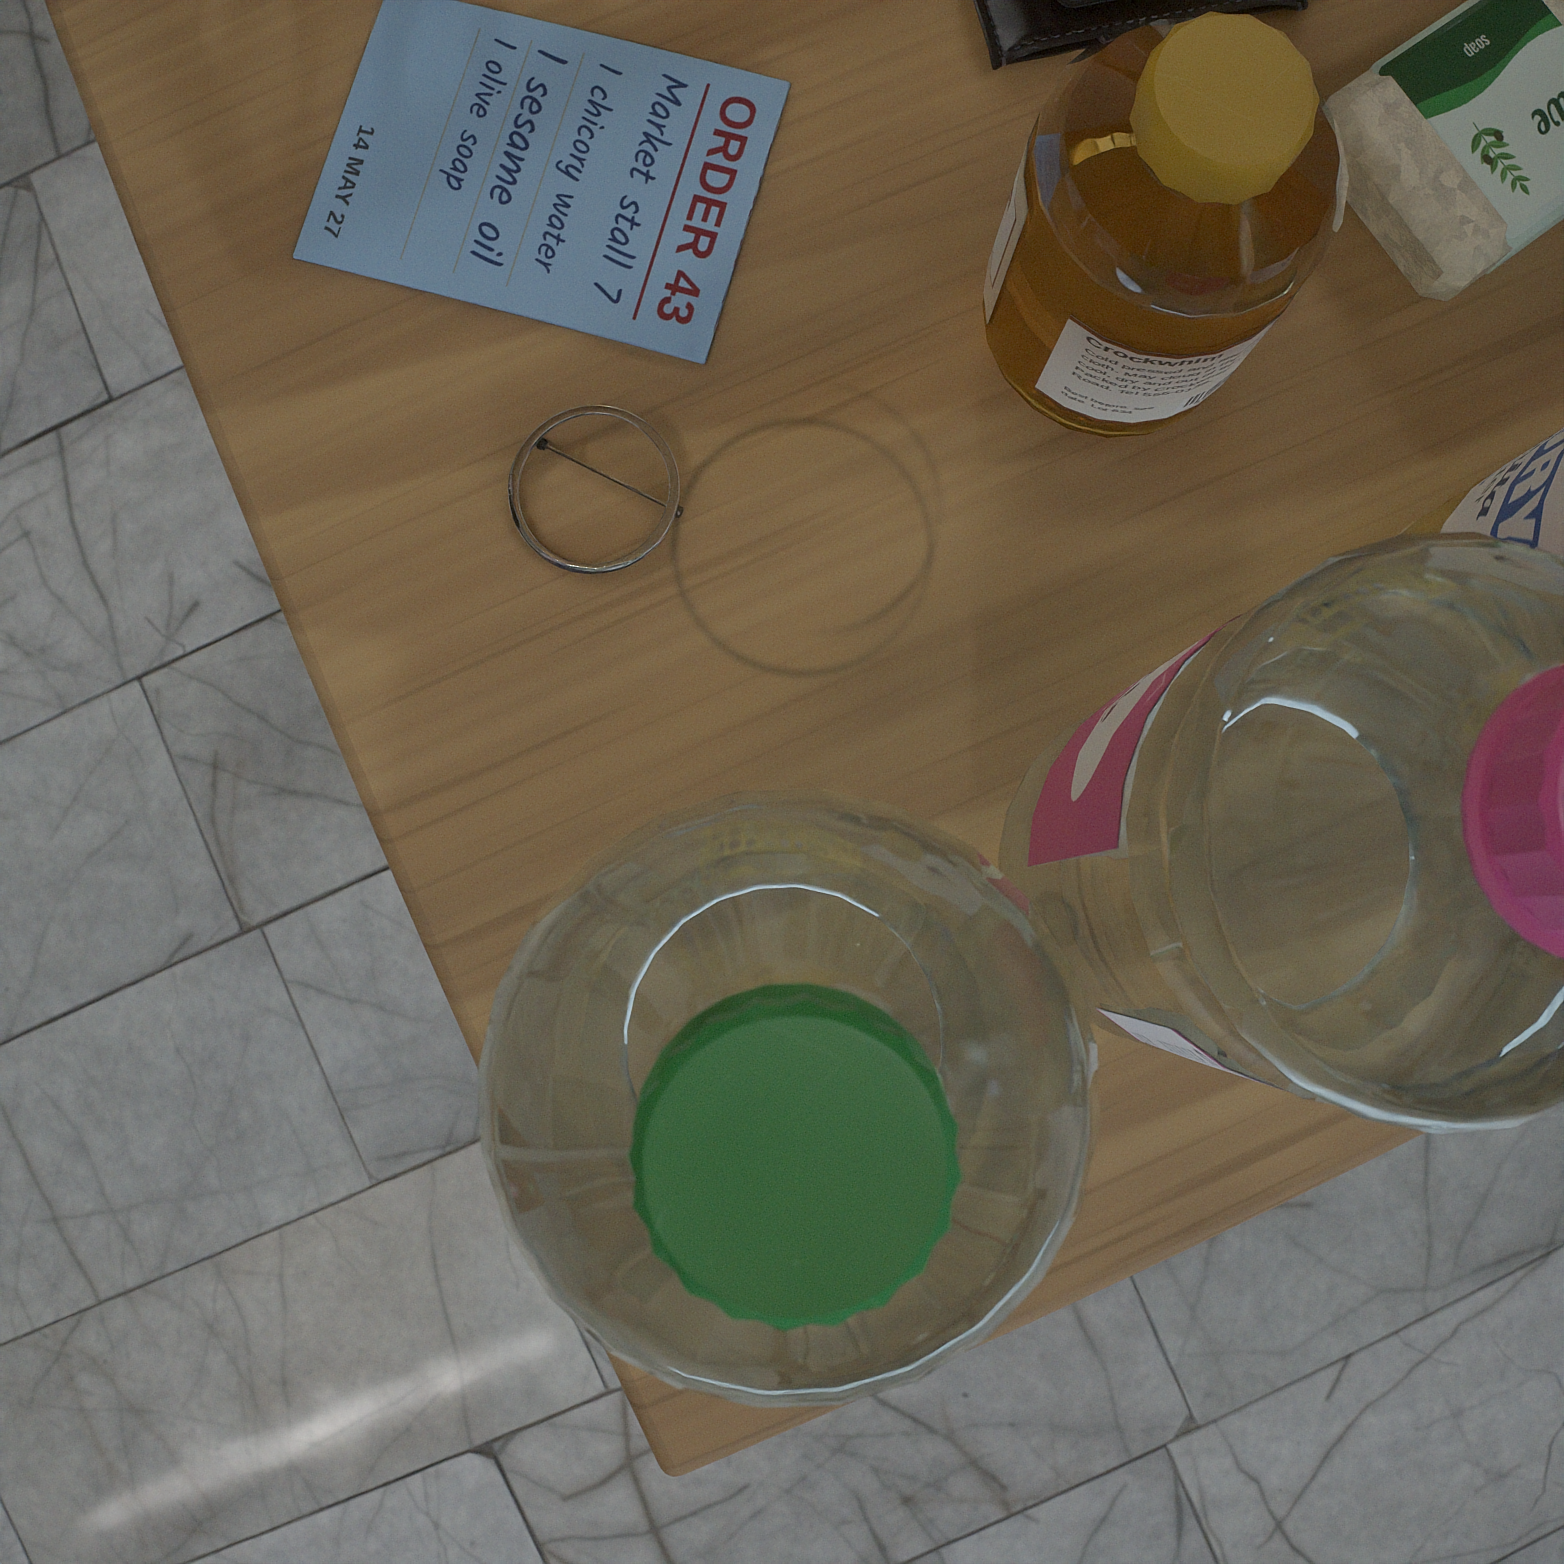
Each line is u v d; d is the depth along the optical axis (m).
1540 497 0.349
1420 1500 1.252
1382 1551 1.250
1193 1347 1.258
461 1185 1.265
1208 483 0.483
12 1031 1.270
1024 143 0.488
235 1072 1.269
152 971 1.273
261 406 0.484
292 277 0.486
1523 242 0.460
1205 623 0.481
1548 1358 1.257
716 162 0.485
